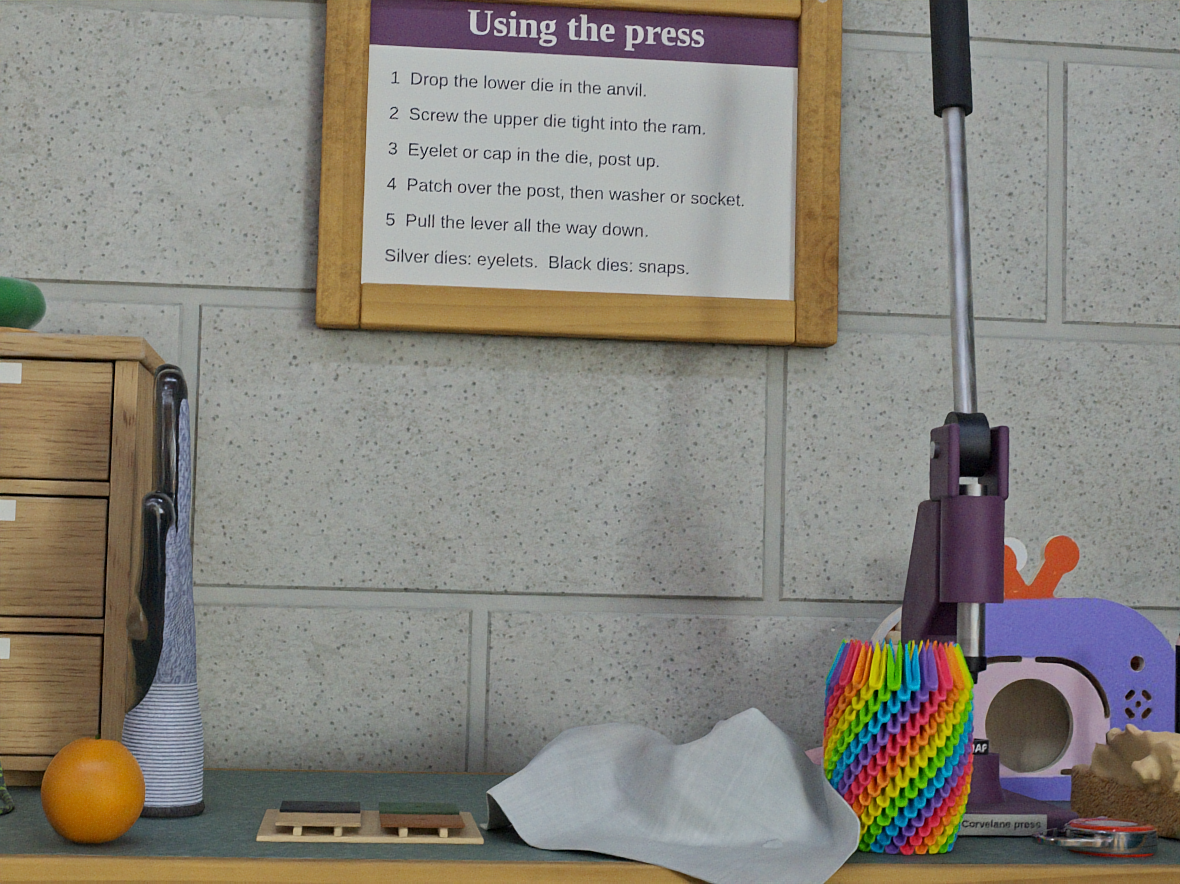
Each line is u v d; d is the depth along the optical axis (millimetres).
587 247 1408
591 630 1406
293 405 1391
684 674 1412
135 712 1093
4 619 1194
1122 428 1460
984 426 1162
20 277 1375
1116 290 1466
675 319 1402
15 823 1040
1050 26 1473
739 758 1024
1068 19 1474
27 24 1386
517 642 1400
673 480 1419
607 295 1398
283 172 1400
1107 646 1299
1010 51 1470
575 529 1409
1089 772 1172
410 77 1401
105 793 950
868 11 1457
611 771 1065
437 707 1389
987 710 1371
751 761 1025
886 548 1434
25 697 1194
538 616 1402
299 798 1196
